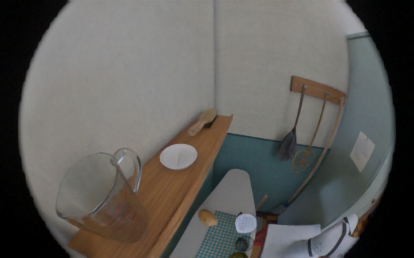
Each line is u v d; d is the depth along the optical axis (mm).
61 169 63
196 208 724
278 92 564
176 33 262
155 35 199
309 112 525
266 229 433
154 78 243
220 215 516
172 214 147
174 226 128
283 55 458
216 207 566
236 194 641
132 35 146
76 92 87
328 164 504
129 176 208
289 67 475
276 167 773
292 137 544
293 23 328
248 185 696
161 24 199
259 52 505
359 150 208
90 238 50
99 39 89
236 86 643
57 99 56
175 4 202
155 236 106
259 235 489
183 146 302
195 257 293
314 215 425
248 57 541
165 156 272
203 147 317
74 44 50
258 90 606
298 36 359
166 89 294
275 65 504
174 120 357
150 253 73
